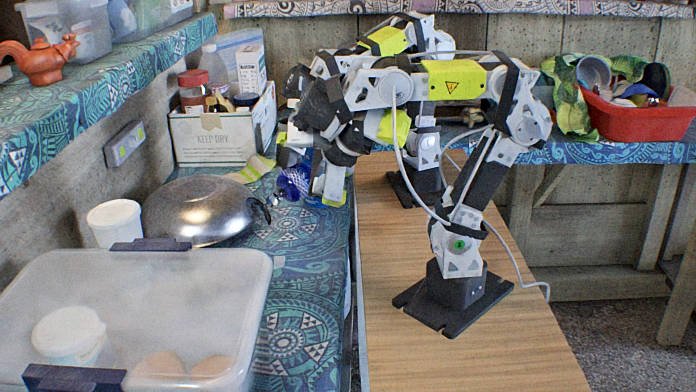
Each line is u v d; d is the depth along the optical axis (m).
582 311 2.075
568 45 1.768
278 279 0.976
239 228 1.072
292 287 0.954
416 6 1.620
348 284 1.895
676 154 1.513
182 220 1.031
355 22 1.762
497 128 0.716
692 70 1.782
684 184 1.948
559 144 1.515
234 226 1.063
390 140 0.704
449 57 1.085
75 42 0.930
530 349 0.771
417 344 0.794
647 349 1.885
